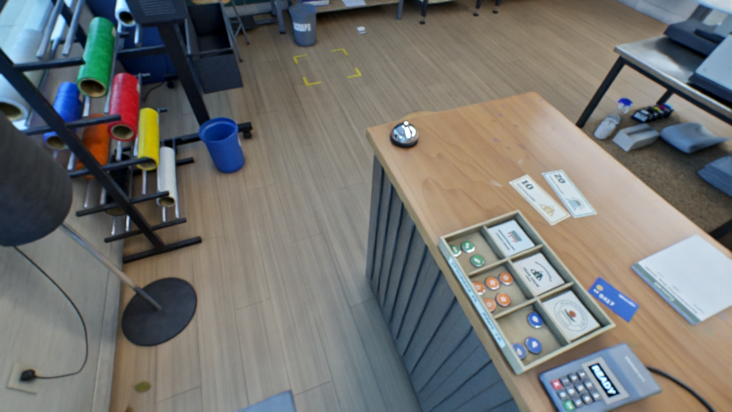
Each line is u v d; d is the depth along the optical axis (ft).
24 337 3.690
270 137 8.229
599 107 9.413
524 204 2.930
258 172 7.498
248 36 11.377
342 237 6.509
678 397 2.040
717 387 2.086
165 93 9.237
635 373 1.948
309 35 10.770
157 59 9.108
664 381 2.089
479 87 9.850
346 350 5.220
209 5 8.215
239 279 5.901
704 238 2.762
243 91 9.391
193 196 7.022
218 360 5.071
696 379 2.106
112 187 4.787
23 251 3.972
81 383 4.319
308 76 9.944
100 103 7.004
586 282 2.483
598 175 3.177
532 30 12.273
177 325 5.330
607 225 2.814
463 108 3.766
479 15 12.940
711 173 6.763
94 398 4.458
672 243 2.721
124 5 6.275
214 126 7.168
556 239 2.712
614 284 2.479
